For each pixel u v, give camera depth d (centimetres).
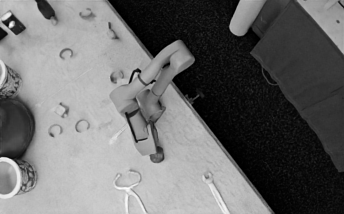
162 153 100.7
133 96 73.7
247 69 206.3
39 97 110.4
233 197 103.8
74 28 118.8
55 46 116.4
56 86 111.8
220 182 105.0
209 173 104.3
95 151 106.0
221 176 105.6
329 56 136.1
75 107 110.0
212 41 210.8
